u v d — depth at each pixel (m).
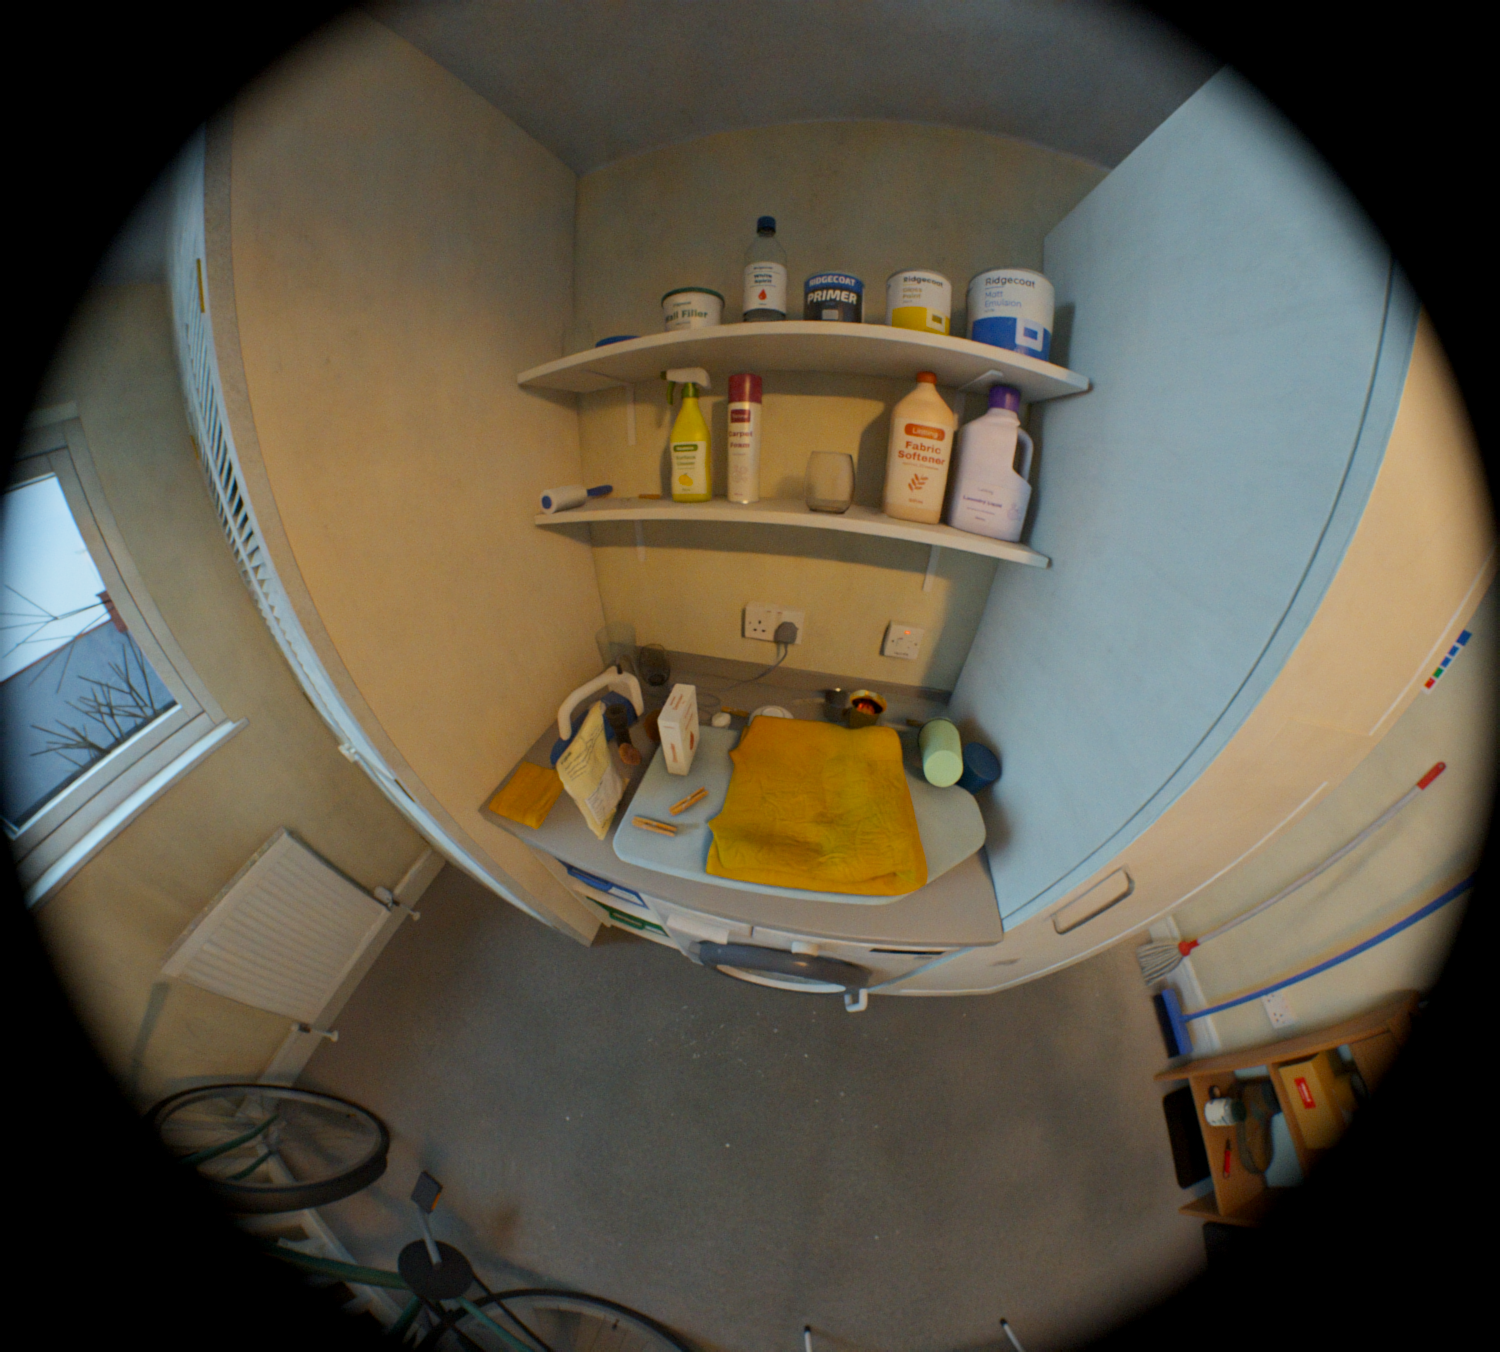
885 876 0.395
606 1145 0.406
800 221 0.363
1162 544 0.215
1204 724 0.157
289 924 0.368
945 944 0.389
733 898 0.472
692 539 0.801
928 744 0.560
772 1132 0.483
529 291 0.397
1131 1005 0.512
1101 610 0.324
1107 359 0.233
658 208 0.372
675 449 0.561
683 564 0.843
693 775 0.575
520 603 0.648
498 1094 0.451
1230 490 0.120
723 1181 0.352
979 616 0.722
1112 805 0.258
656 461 0.713
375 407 0.250
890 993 0.799
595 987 0.849
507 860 0.633
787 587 0.812
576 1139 0.402
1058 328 0.309
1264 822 0.147
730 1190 0.329
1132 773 0.239
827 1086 0.599
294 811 0.511
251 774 0.389
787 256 0.413
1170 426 0.171
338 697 0.300
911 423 0.446
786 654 0.847
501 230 0.270
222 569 0.297
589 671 0.945
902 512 0.528
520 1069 0.544
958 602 0.721
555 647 0.785
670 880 0.493
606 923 1.032
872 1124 0.476
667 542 0.820
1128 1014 0.491
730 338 0.389
